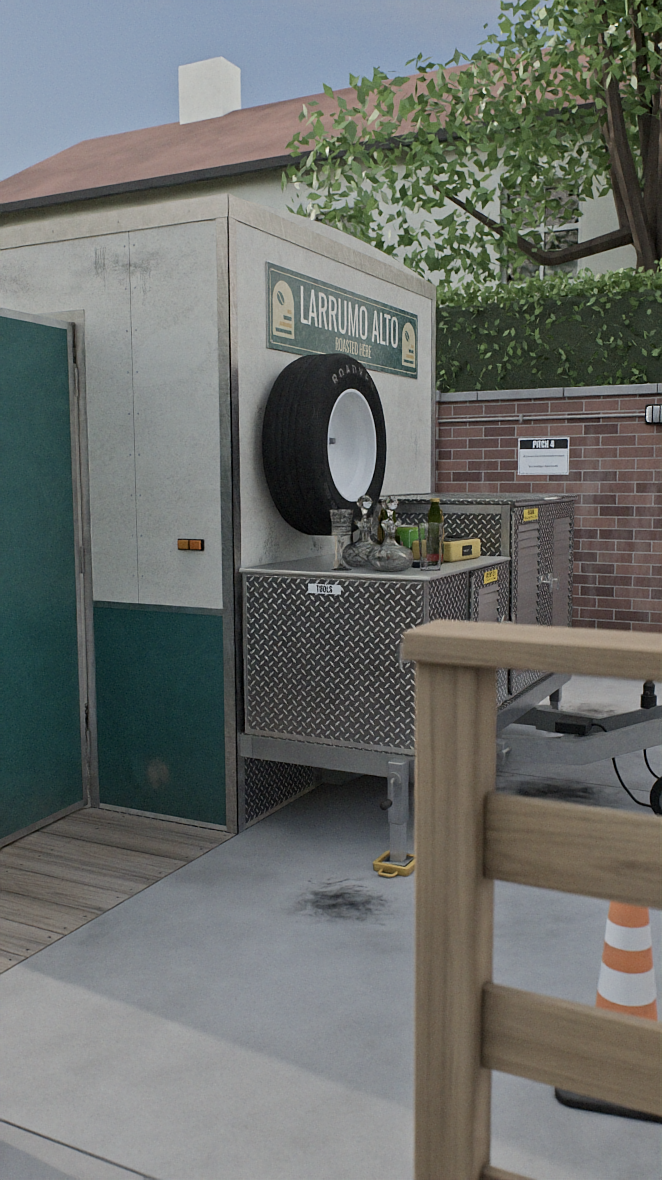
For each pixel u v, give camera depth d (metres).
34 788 3.584
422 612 3.187
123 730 3.776
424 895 1.420
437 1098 1.444
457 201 9.334
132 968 2.609
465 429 6.932
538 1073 1.405
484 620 3.675
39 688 3.588
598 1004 2.095
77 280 3.663
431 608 3.243
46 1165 1.866
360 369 3.719
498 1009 1.423
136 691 3.729
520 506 4.064
